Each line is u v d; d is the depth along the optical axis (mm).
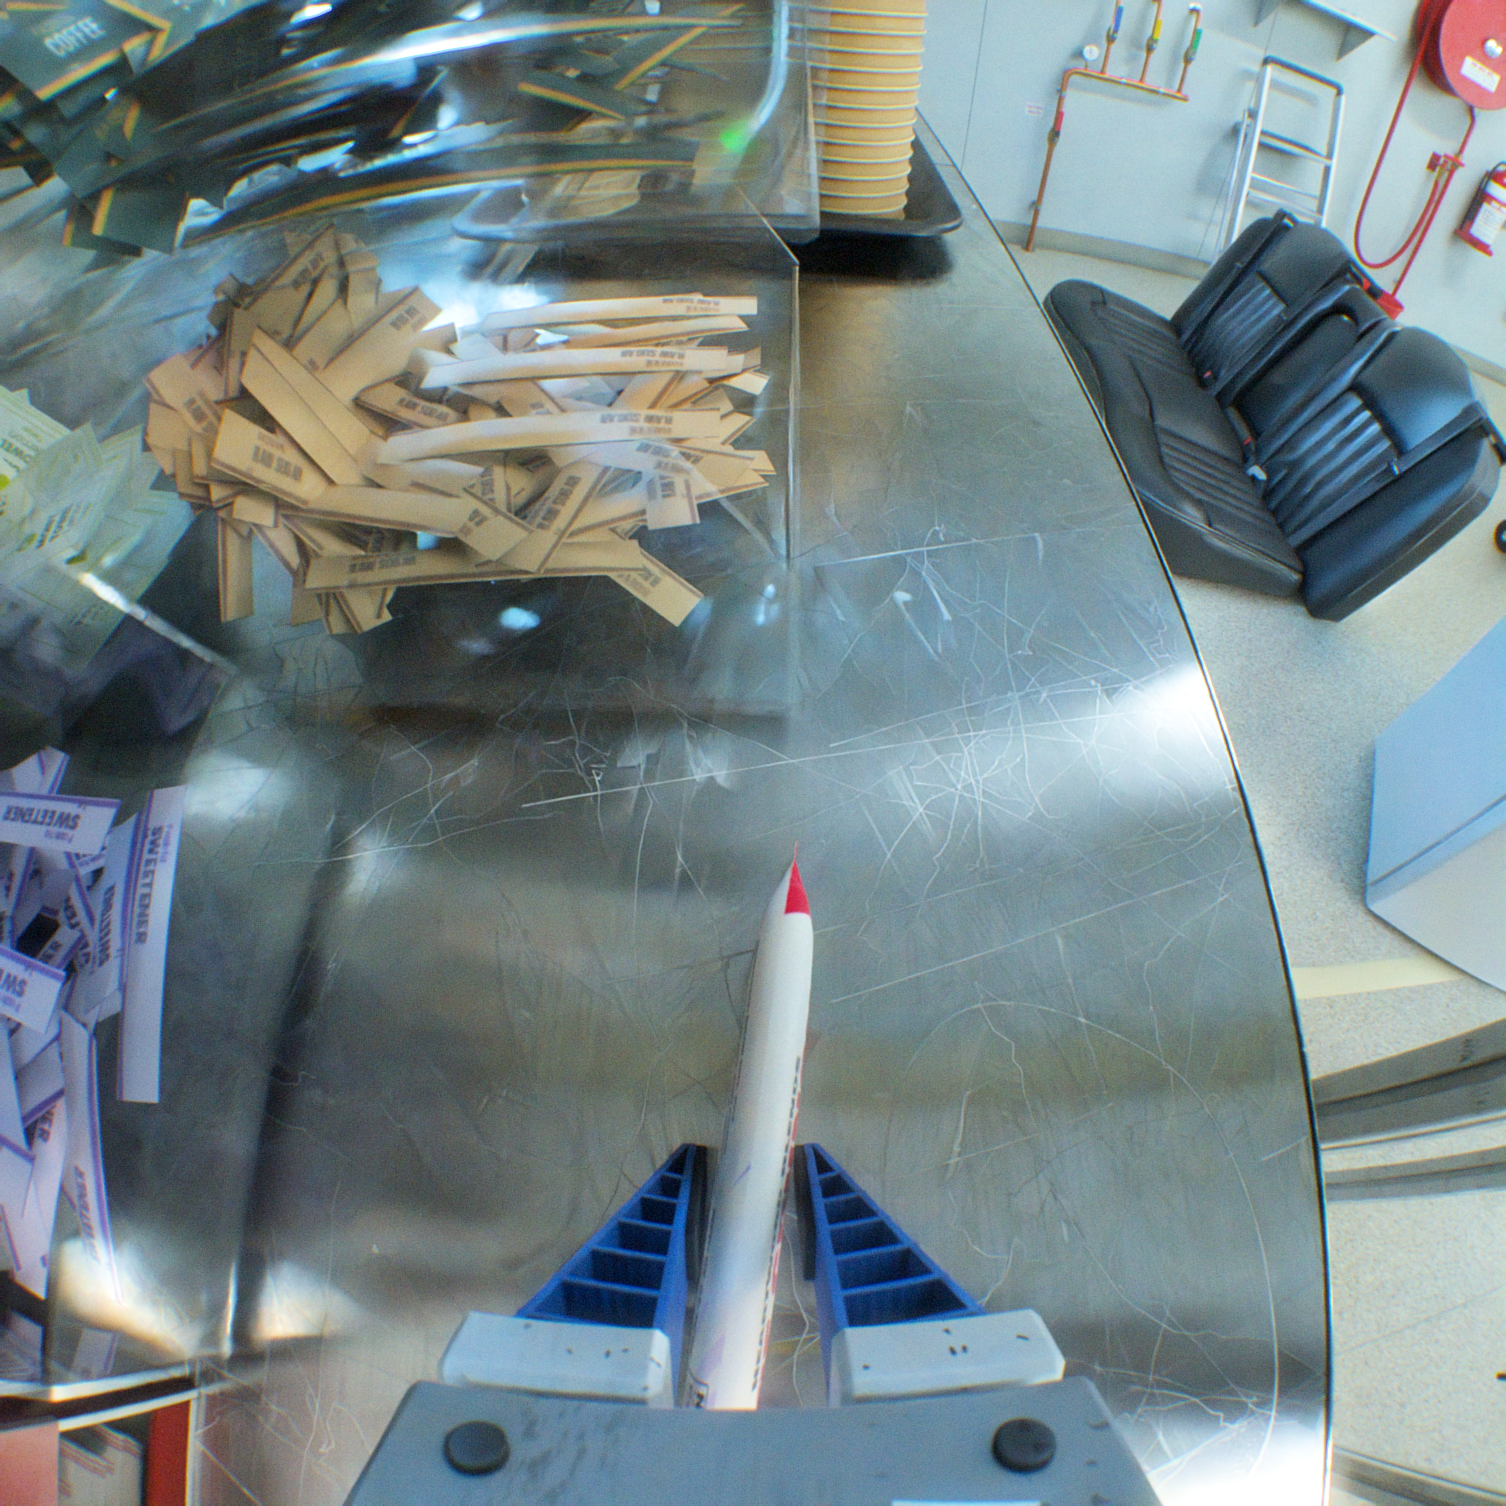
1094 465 287
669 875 192
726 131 437
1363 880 1124
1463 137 1573
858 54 315
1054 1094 161
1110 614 241
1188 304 1996
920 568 250
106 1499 81
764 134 451
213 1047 162
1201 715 219
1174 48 1717
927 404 306
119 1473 89
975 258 406
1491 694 892
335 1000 171
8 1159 89
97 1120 108
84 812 129
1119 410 1604
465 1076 163
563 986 176
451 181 100
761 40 385
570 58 122
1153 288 2418
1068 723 217
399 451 186
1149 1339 129
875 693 222
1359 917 1087
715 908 187
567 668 227
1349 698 1345
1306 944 1067
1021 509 269
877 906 187
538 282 382
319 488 184
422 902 186
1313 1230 137
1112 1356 127
